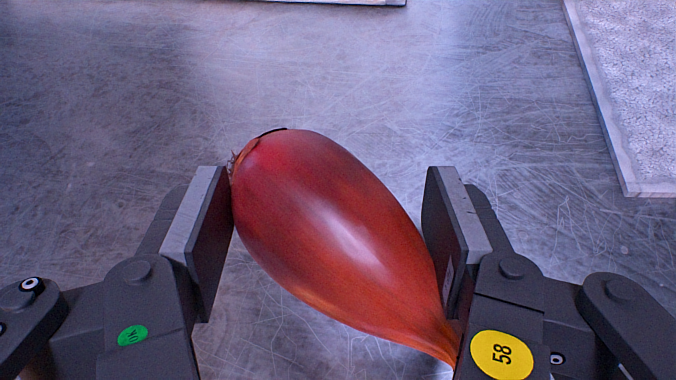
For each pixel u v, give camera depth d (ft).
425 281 0.365
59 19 0.956
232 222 0.425
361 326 0.372
